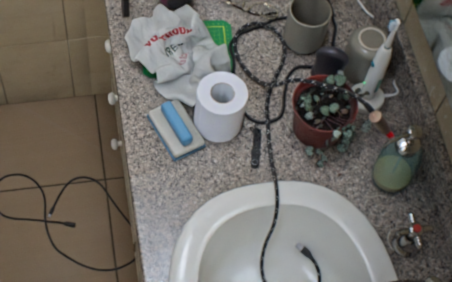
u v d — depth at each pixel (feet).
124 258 7.858
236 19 5.810
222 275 5.298
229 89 5.181
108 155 8.402
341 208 5.049
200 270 4.972
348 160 5.250
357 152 5.276
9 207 8.141
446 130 4.946
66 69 8.306
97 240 7.953
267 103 5.436
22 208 8.133
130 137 5.367
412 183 5.159
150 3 5.893
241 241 5.311
